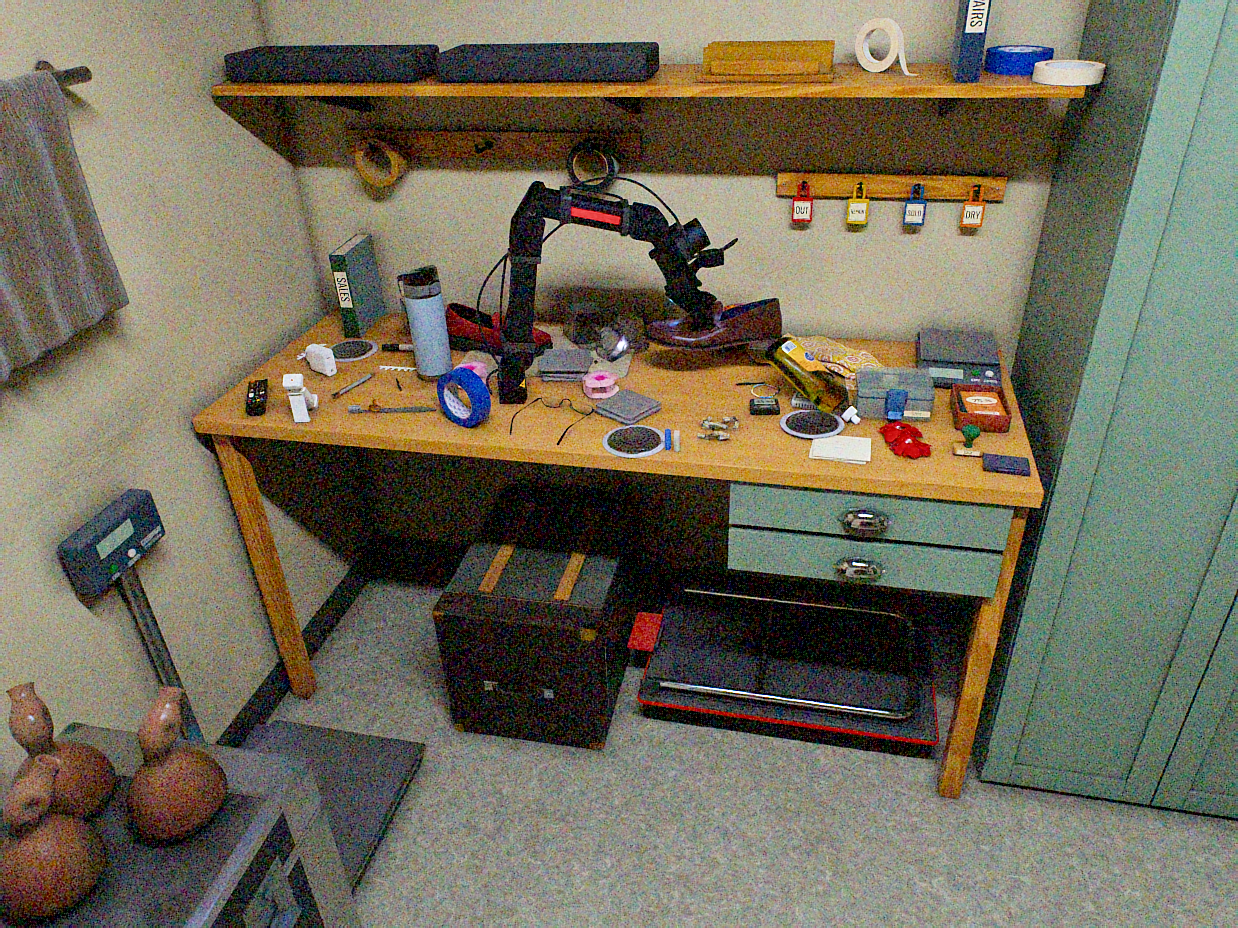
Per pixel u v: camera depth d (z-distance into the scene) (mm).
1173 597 1735
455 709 2245
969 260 2020
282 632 2282
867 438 1754
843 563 1752
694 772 2154
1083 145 1670
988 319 2080
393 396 1993
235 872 1279
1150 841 1957
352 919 1651
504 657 2112
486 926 1844
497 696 2145
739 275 2156
